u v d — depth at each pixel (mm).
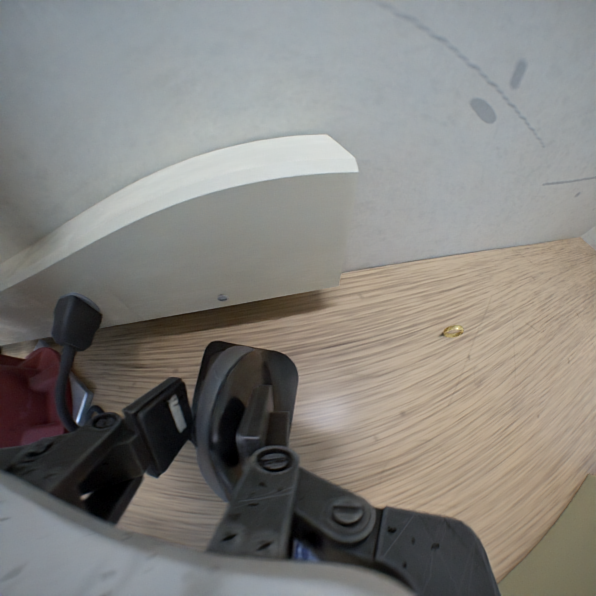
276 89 58
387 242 162
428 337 146
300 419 124
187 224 69
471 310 153
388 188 114
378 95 61
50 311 84
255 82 53
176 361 148
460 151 84
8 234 57
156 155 70
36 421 77
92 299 88
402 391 127
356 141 85
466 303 158
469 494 70
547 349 113
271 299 174
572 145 62
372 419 119
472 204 127
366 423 118
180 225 69
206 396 69
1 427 52
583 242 207
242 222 75
